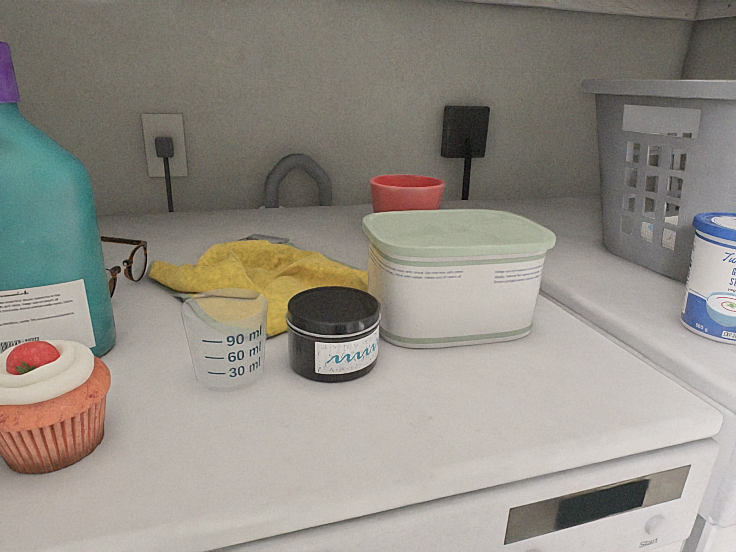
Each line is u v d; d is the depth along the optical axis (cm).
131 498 28.9
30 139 36.1
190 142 96.1
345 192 108.7
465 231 47.3
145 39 88.1
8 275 37.0
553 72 113.2
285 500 29.2
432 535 32.7
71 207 37.9
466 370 42.9
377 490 30.4
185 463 31.6
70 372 29.8
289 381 40.5
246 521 28.2
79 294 39.9
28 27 82.7
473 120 108.4
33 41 83.5
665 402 39.4
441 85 106.7
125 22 86.4
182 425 35.0
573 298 59.6
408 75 103.9
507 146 116.4
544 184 123.0
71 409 29.2
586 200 109.2
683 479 38.9
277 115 99.0
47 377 29.1
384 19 98.6
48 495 28.9
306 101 99.7
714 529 44.4
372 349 41.3
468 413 37.3
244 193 102.5
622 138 66.9
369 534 30.9
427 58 103.8
